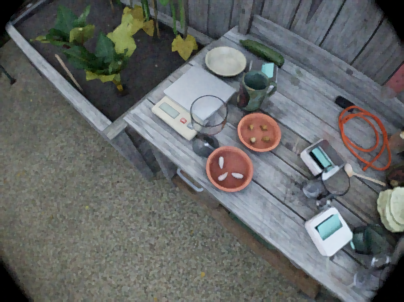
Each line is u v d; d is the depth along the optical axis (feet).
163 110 2.153
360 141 2.137
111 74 2.548
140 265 4.101
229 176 1.933
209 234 4.378
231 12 3.072
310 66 2.569
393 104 2.088
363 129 2.205
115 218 4.502
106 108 3.160
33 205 4.557
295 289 3.896
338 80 2.425
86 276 3.957
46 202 4.599
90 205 4.592
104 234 4.348
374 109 2.324
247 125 2.174
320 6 2.156
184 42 3.058
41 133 5.395
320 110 2.302
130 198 4.685
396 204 1.649
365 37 2.041
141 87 3.339
